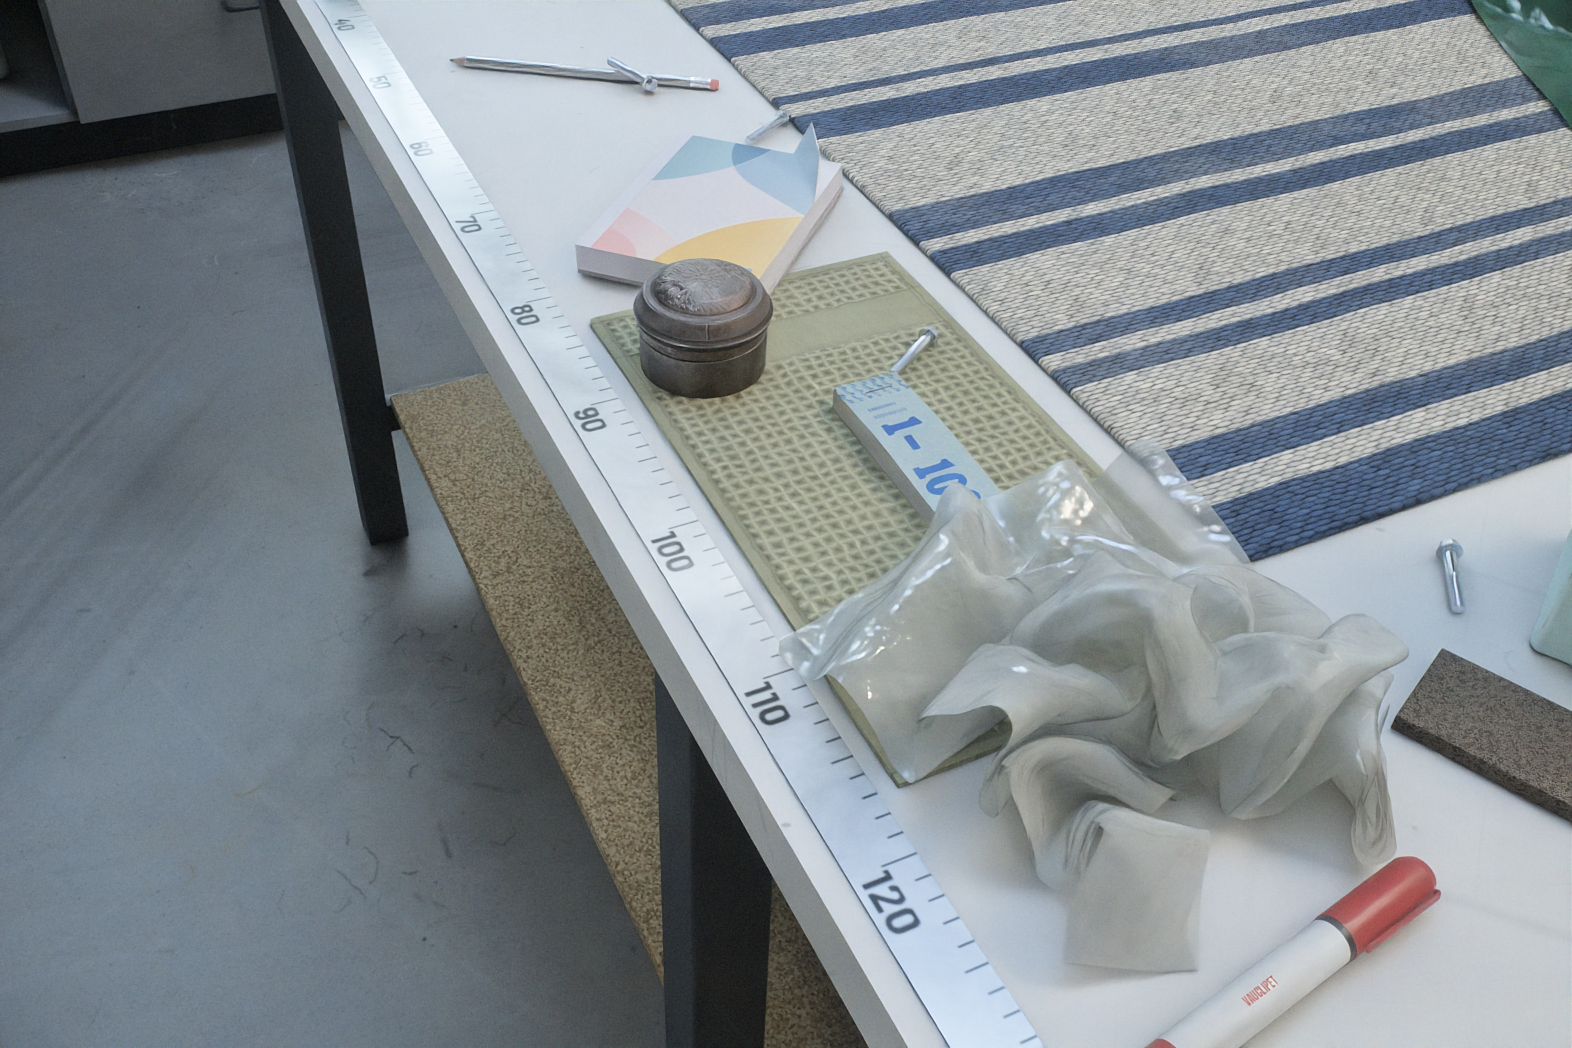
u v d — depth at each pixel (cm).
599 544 69.3
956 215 88.9
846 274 83.8
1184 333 80.4
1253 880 54.5
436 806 162.0
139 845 156.7
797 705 59.8
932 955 51.5
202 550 190.7
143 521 194.4
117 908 151.0
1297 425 74.6
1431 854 55.7
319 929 150.0
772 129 96.4
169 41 251.3
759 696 60.1
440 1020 143.1
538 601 154.9
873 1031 51.9
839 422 73.6
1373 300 83.6
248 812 160.4
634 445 71.9
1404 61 107.9
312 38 107.6
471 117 97.0
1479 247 88.4
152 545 191.1
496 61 101.8
